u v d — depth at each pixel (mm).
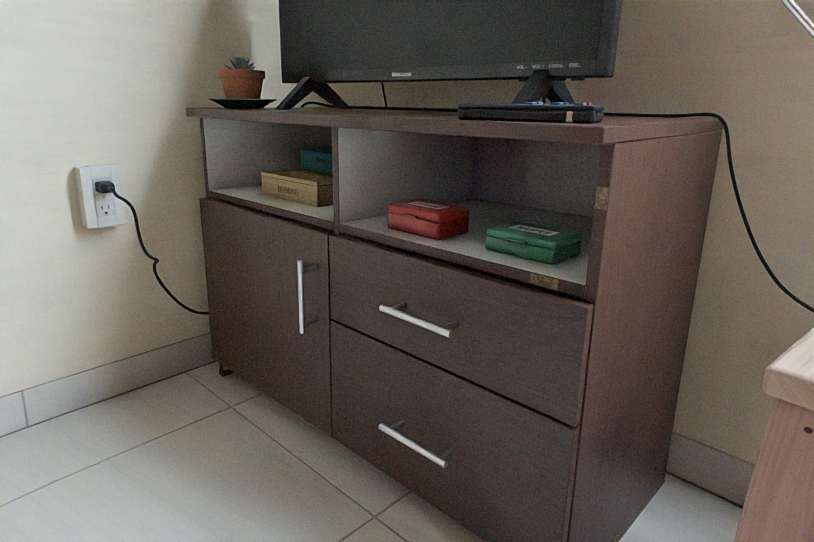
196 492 935
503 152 1080
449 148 1068
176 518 878
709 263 892
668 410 906
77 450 1043
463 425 761
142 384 1270
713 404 929
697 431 956
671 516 897
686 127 702
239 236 1108
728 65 826
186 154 1242
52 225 1079
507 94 1095
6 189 1016
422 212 810
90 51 1068
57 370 1137
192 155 1253
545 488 681
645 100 916
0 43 976
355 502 919
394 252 801
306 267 924
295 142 1337
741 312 873
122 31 1101
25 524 876
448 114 902
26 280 1066
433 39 887
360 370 904
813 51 763
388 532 855
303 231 947
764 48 795
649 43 896
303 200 1060
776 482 488
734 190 777
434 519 882
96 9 1063
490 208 1040
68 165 1078
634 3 902
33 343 1096
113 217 1114
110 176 1095
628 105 936
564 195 1006
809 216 793
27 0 991
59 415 1155
